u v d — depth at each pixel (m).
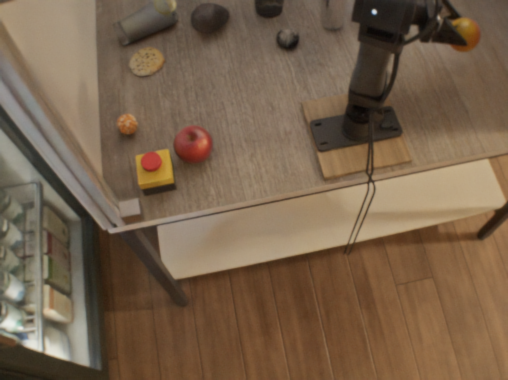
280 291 1.685
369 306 1.647
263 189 1.001
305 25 1.187
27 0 0.723
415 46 1.147
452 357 1.555
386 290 1.667
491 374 1.520
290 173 1.014
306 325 1.631
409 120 1.056
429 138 1.035
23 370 0.937
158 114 1.092
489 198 1.548
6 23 0.625
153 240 1.786
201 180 1.016
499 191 1.557
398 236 1.749
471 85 1.091
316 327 1.626
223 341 1.620
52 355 1.048
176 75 1.137
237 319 1.650
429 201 1.555
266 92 1.104
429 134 1.039
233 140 1.054
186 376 1.575
